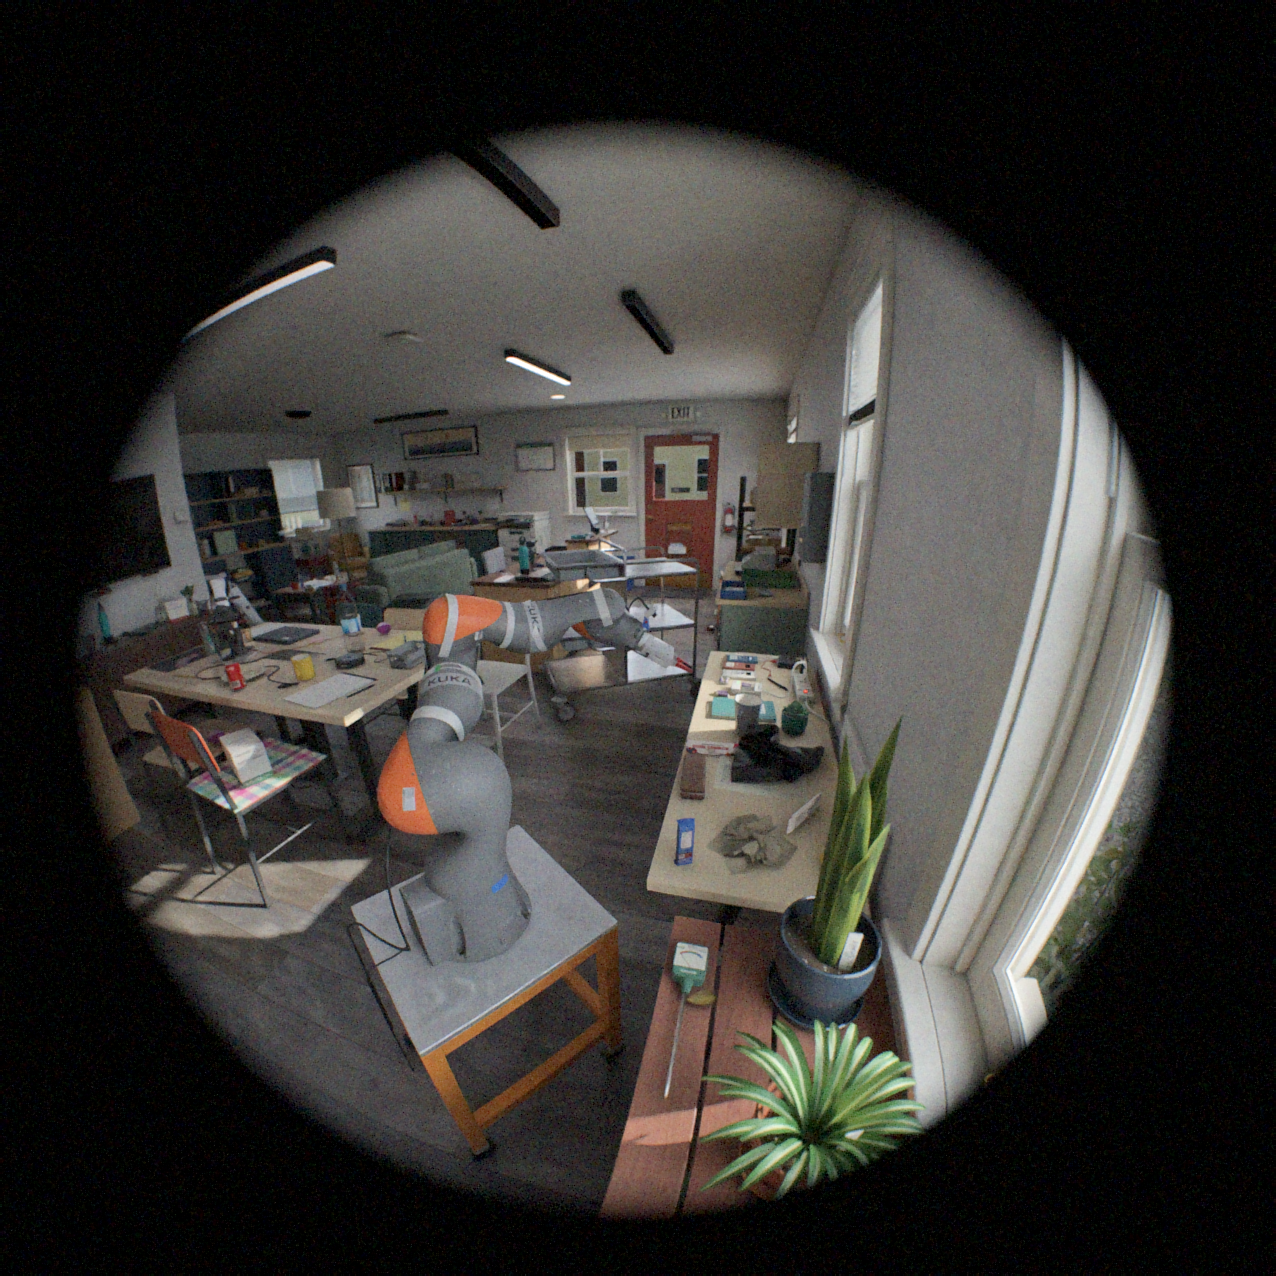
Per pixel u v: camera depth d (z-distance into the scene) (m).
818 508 1.976
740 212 1.467
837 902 0.594
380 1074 1.177
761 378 4.466
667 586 6.930
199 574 3.482
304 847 2.043
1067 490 0.410
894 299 1.019
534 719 3.185
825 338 2.284
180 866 1.864
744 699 1.498
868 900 0.958
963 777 0.586
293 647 2.387
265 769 1.756
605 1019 1.160
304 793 2.424
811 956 0.653
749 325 2.819
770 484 2.606
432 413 5.940
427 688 0.996
